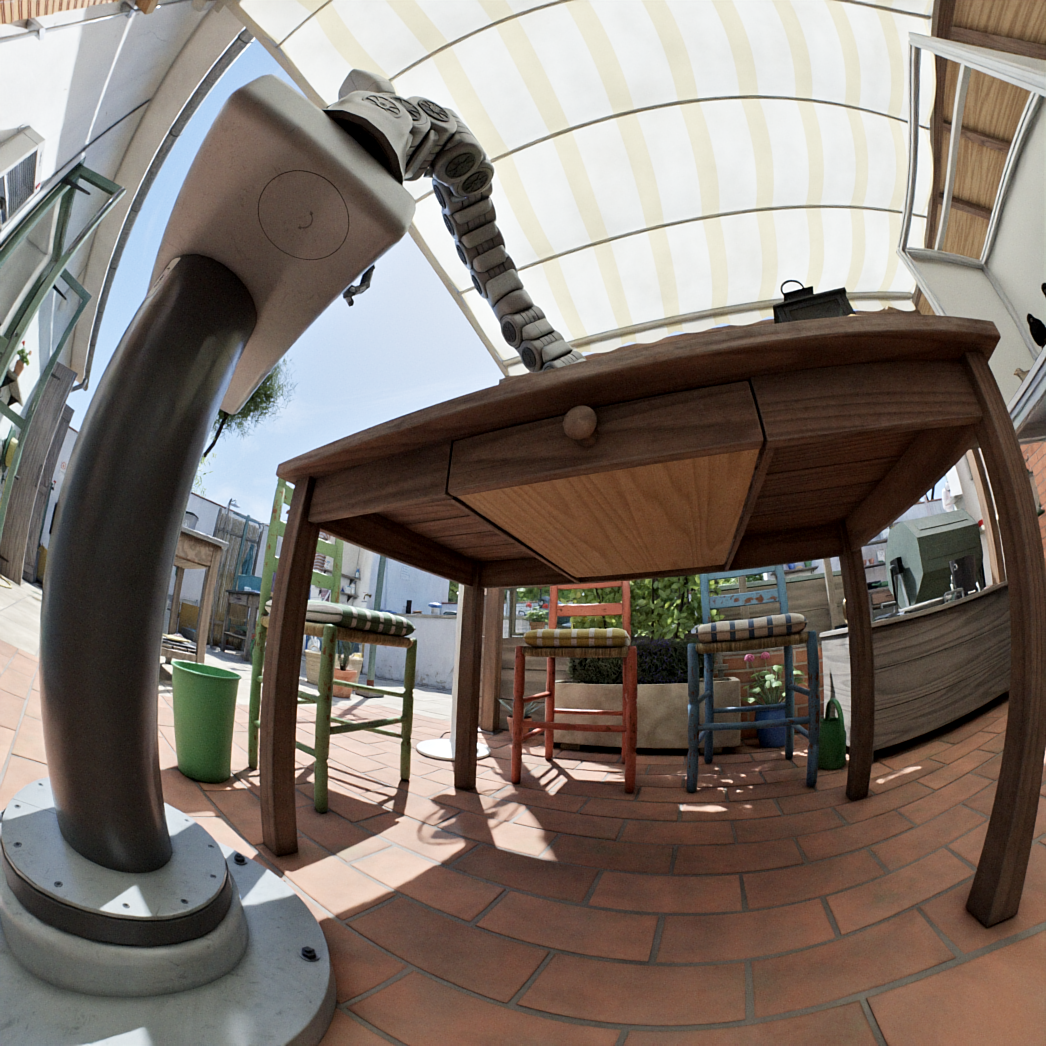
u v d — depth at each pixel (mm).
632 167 1289
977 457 1049
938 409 260
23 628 545
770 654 1535
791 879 365
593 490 503
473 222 682
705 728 974
